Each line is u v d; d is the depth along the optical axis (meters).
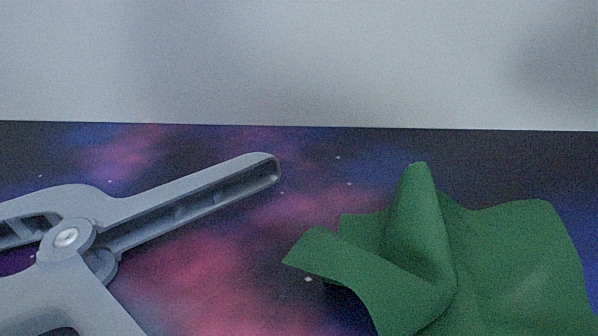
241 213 0.281
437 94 0.330
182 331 0.212
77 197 0.253
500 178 0.292
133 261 0.253
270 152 0.338
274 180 0.273
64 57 0.360
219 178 0.249
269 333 0.208
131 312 0.223
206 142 0.357
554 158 0.306
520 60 0.304
